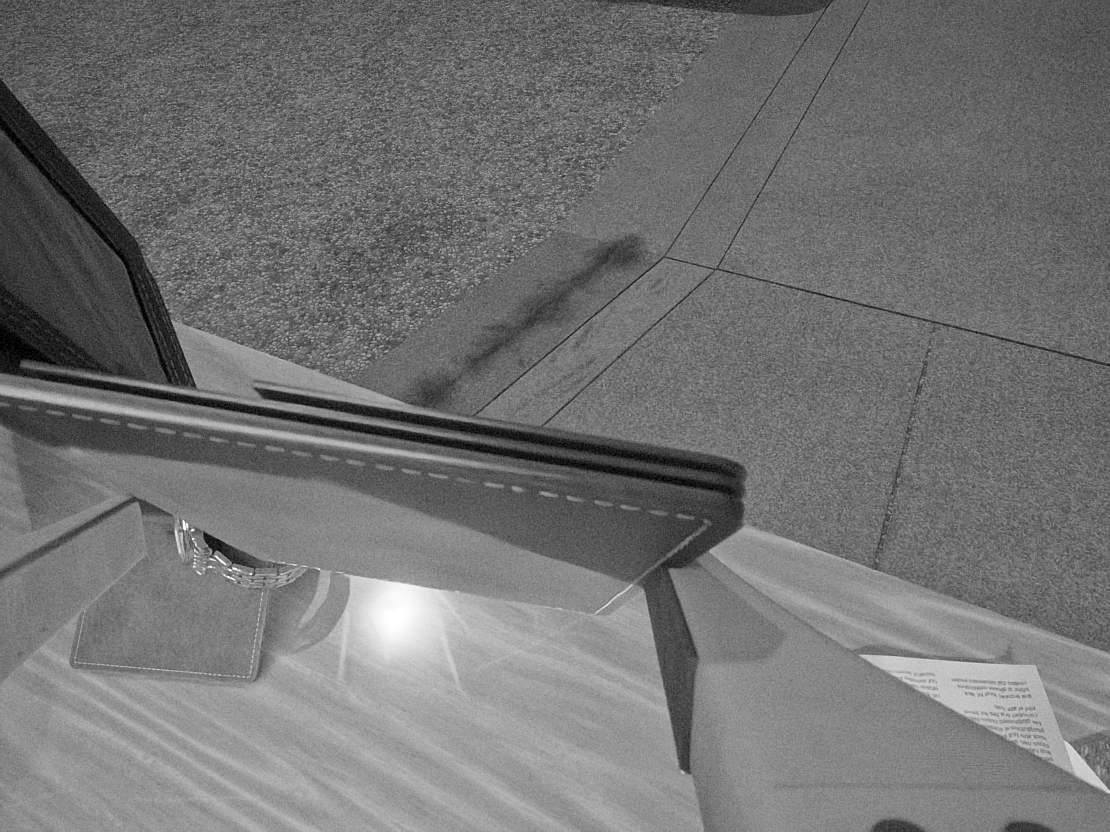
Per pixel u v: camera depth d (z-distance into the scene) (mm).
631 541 87
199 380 560
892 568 1191
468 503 82
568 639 403
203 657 399
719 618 85
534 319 1656
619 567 106
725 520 71
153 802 360
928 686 374
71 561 111
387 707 384
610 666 391
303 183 2119
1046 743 350
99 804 360
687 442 1392
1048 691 369
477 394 1510
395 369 1575
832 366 1503
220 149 2288
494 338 1622
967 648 386
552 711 377
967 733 65
